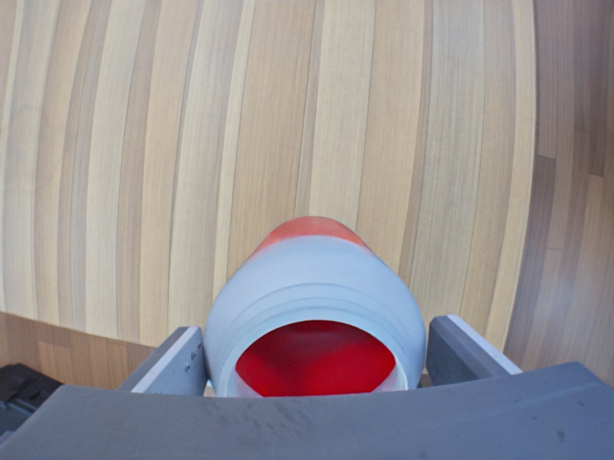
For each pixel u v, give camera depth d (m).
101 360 1.204
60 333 1.196
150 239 0.242
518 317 1.176
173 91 0.231
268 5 0.224
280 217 0.240
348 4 0.224
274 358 0.139
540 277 1.160
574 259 1.152
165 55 0.228
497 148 0.234
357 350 0.139
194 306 0.247
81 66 0.228
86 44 0.226
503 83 0.228
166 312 0.248
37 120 0.233
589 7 1.044
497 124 0.232
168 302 0.247
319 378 0.140
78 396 0.051
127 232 0.242
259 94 0.231
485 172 0.236
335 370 0.140
